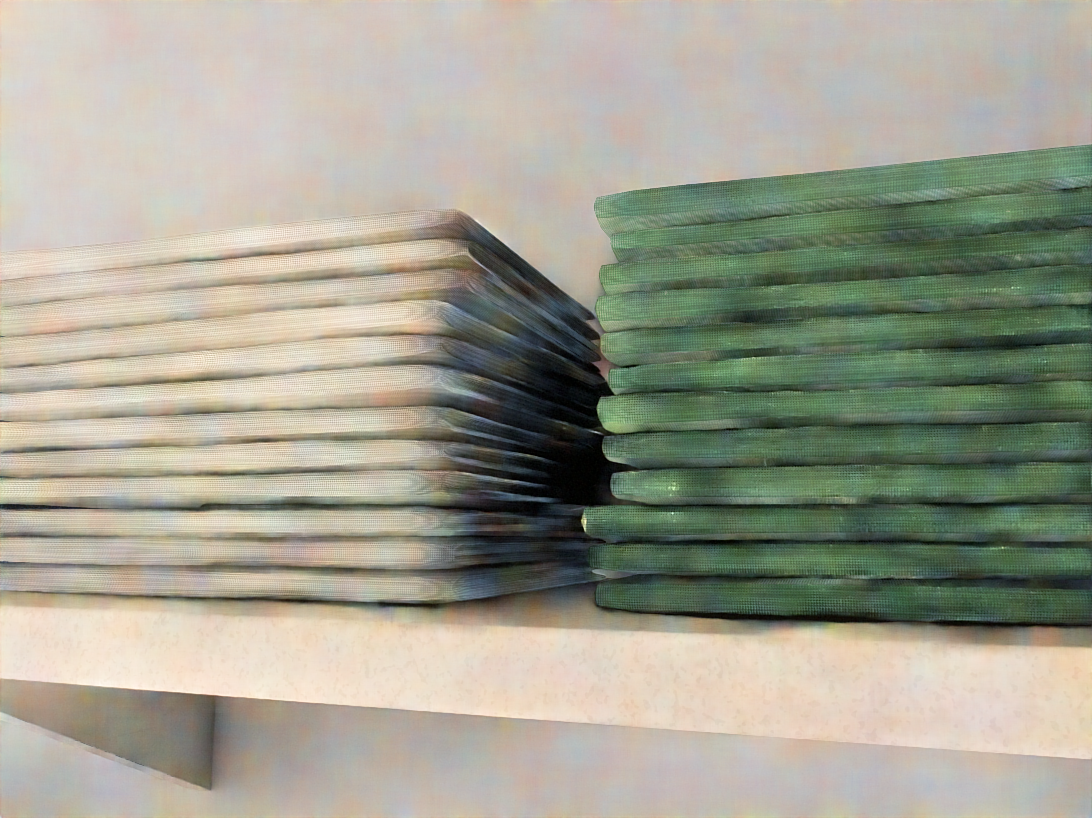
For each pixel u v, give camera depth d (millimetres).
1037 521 276
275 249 388
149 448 392
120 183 747
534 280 457
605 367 591
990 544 286
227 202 708
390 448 356
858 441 291
